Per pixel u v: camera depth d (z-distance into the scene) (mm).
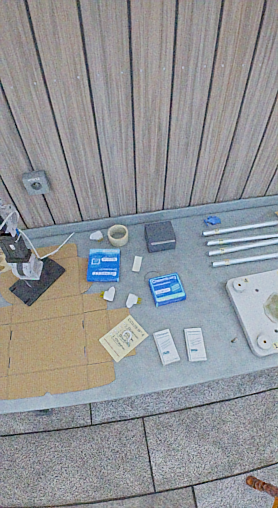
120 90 811
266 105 917
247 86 854
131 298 1072
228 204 1301
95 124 895
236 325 1016
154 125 926
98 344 990
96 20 645
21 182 1029
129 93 822
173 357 944
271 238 1228
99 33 672
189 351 954
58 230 1261
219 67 791
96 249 1199
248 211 1336
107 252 1190
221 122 953
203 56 759
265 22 691
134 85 804
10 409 871
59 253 1223
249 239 1217
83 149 959
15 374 935
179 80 810
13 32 632
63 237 1278
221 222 1301
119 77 778
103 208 1213
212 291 1099
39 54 693
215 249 1187
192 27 689
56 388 907
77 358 963
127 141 961
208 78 816
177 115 908
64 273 1163
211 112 915
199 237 1254
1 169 966
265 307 1023
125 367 945
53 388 907
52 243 1260
